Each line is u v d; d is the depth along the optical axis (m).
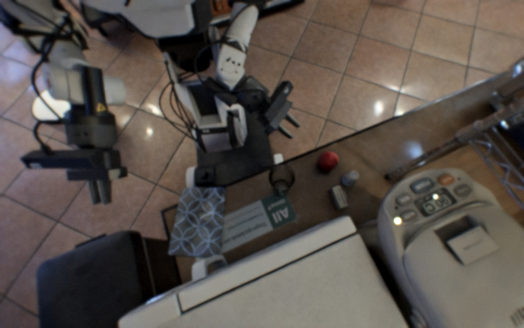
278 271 0.400
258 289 0.390
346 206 0.706
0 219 1.406
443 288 0.337
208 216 0.694
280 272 0.399
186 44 0.600
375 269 0.399
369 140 0.780
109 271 0.739
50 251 1.342
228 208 0.706
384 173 0.740
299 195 0.718
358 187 0.725
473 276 0.339
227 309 0.381
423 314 0.356
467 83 1.718
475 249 0.349
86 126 0.449
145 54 1.835
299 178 0.737
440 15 1.953
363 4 2.006
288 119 0.679
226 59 0.562
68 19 0.464
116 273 0.737
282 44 1.859
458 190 0.397
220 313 0.379
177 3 0.425
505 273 0.339
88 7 1.781
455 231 0.382
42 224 1.394
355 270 0.399
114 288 0.723
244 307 0.381
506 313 0.322
